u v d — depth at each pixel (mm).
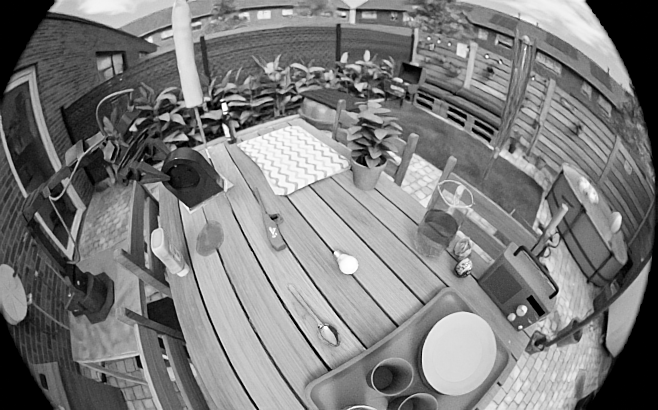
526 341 325
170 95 1872
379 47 3324
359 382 344
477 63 2706
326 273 539
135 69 1606
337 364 378
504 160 2401
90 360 273
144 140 399
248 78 2577
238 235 620
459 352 338
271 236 593
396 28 3738
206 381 324
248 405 298
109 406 335
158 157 413
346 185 776
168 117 1902
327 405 308
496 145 1753
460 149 2427
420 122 2994
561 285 1013
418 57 3721
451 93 3285
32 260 471
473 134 2886
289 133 1034
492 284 436
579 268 1055
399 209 701
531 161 2524
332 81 3059
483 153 2415
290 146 950
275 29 2313
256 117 2820
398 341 405
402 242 610
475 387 256
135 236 511
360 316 457
